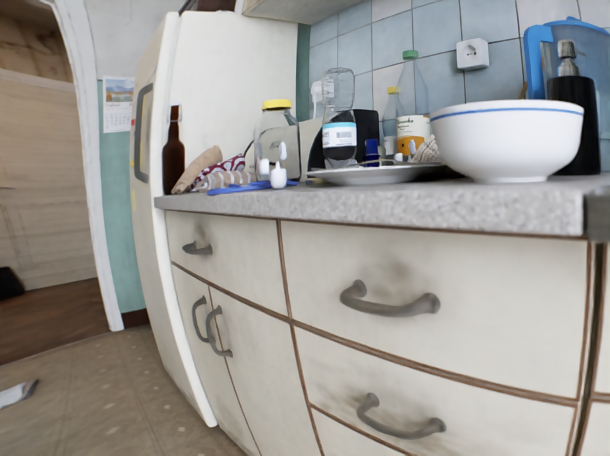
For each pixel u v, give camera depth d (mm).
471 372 363
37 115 2571
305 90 1328
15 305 2238
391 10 1058
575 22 559
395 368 421
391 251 402
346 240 439
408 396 416
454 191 305
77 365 1362
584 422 298
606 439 286
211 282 706
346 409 489
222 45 1017
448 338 374
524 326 326
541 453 326
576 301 298
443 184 402
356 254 433
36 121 2567
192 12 887
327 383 504
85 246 2852
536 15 823
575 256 295
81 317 1926
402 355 412
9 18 2514
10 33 2509
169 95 894
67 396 1156
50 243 2637
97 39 1617
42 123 2589
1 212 2458
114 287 1777
